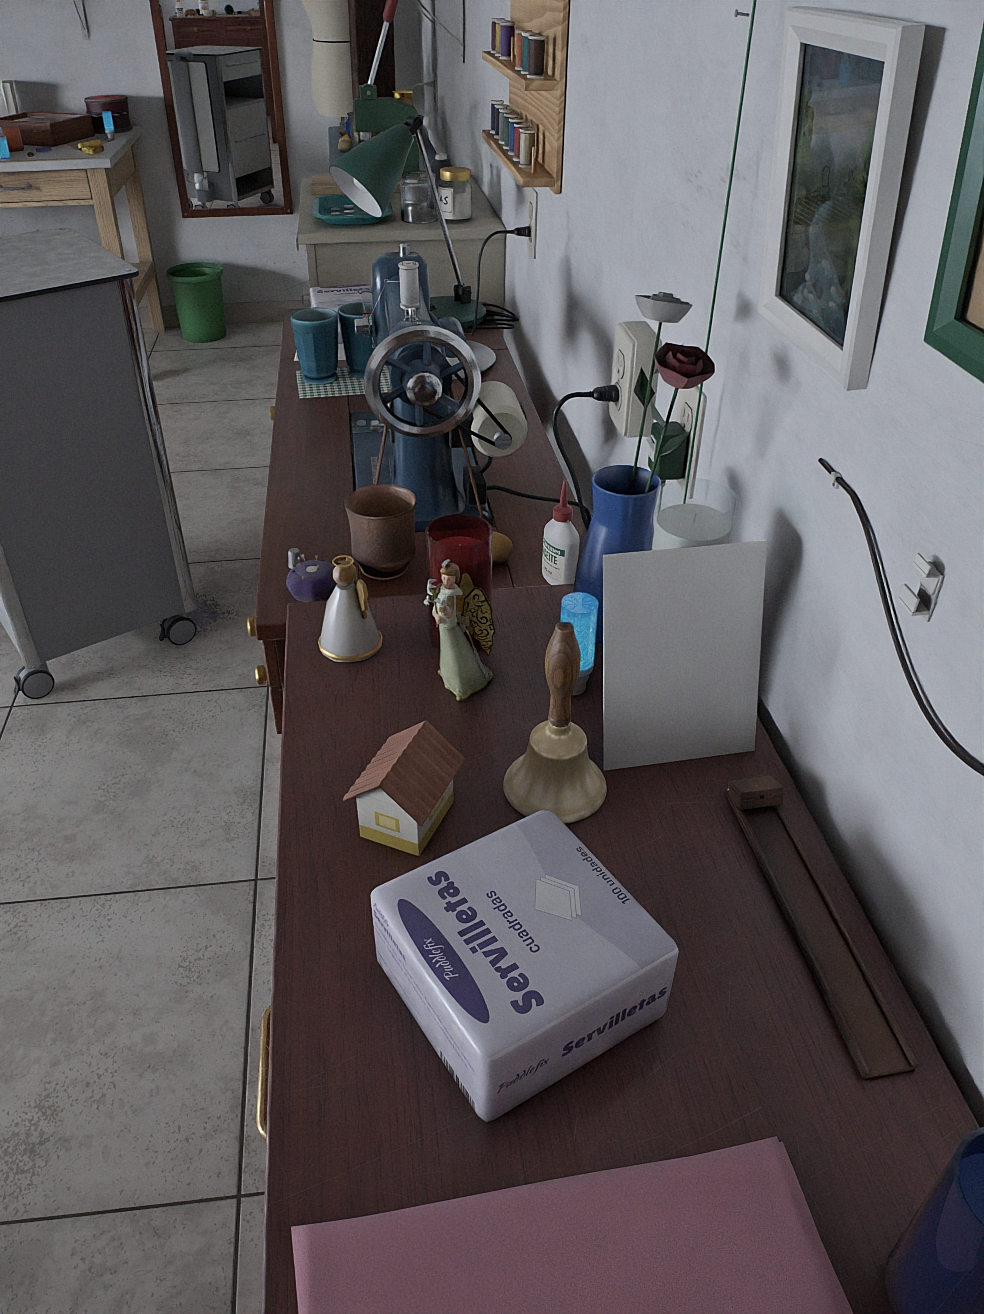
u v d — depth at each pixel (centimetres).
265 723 213.1
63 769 200.7
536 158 162.5
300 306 424.9
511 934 58.1
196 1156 137.4
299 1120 56.2
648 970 56.8
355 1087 58.0
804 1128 56.1
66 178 324.2
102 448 199.6
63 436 193.5
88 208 389.9
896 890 66.7
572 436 157.8
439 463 128.0
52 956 164.1
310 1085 58.0
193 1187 133.9
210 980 161.0
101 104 353.8
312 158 391.4
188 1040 152.1
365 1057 59.5
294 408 161.4
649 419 113.7
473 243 206.5
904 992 63.5
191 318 398.9
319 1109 56.8
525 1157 54.7
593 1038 57.3
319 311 168.3
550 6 143.0
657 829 75.0
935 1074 58.8
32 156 323.3
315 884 70.3
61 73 360.5
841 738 73.3
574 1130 56.0
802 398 75.2
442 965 56.3
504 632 95.6
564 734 74.2
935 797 61.1
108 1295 122.5
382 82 318.7
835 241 65.8
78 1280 123.8
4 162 315.6
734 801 76.1
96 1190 133.2
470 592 82.3
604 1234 51.0
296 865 71.7
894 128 55.7
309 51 368.6
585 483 151.2
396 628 95.9
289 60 369.5
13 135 326.2
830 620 73.6
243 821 189.8
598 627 92.6
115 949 165.5
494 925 58.6
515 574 120.9
